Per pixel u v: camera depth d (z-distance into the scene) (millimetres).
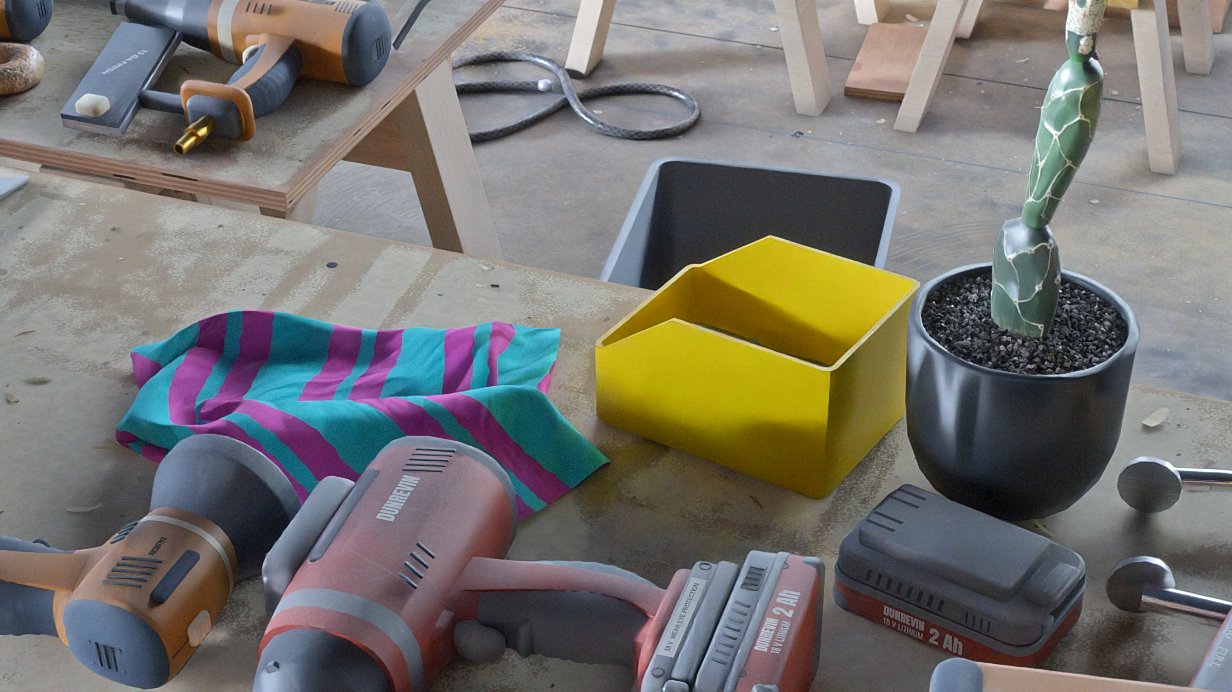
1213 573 1113
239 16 2031
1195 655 1059
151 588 1013
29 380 1268
